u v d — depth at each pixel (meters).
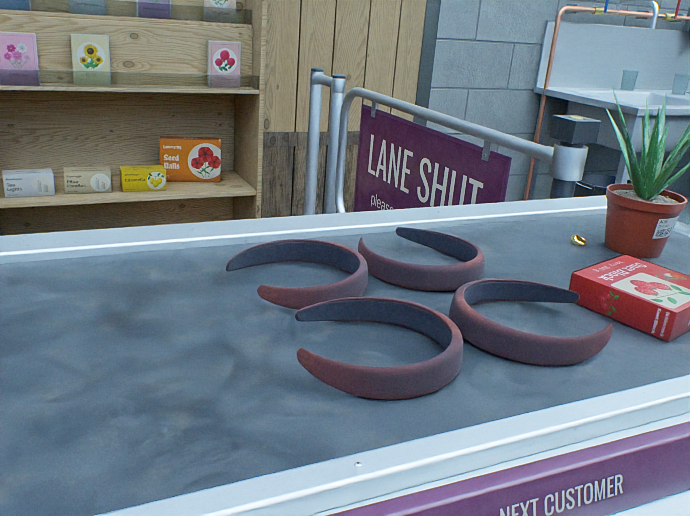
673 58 3.464
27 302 0.658
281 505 0.411
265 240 0.873
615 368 0.620
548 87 3.108
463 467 0.471
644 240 0.909
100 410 0.500
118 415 0.496
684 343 0.681
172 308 0.669
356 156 2.903
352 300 0.659
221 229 0.869
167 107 2.466
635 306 0.699
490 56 3.008
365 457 0.452
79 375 0.542
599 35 3.203
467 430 0.490
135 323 0.633
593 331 0.691
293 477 0.428
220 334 0.625
